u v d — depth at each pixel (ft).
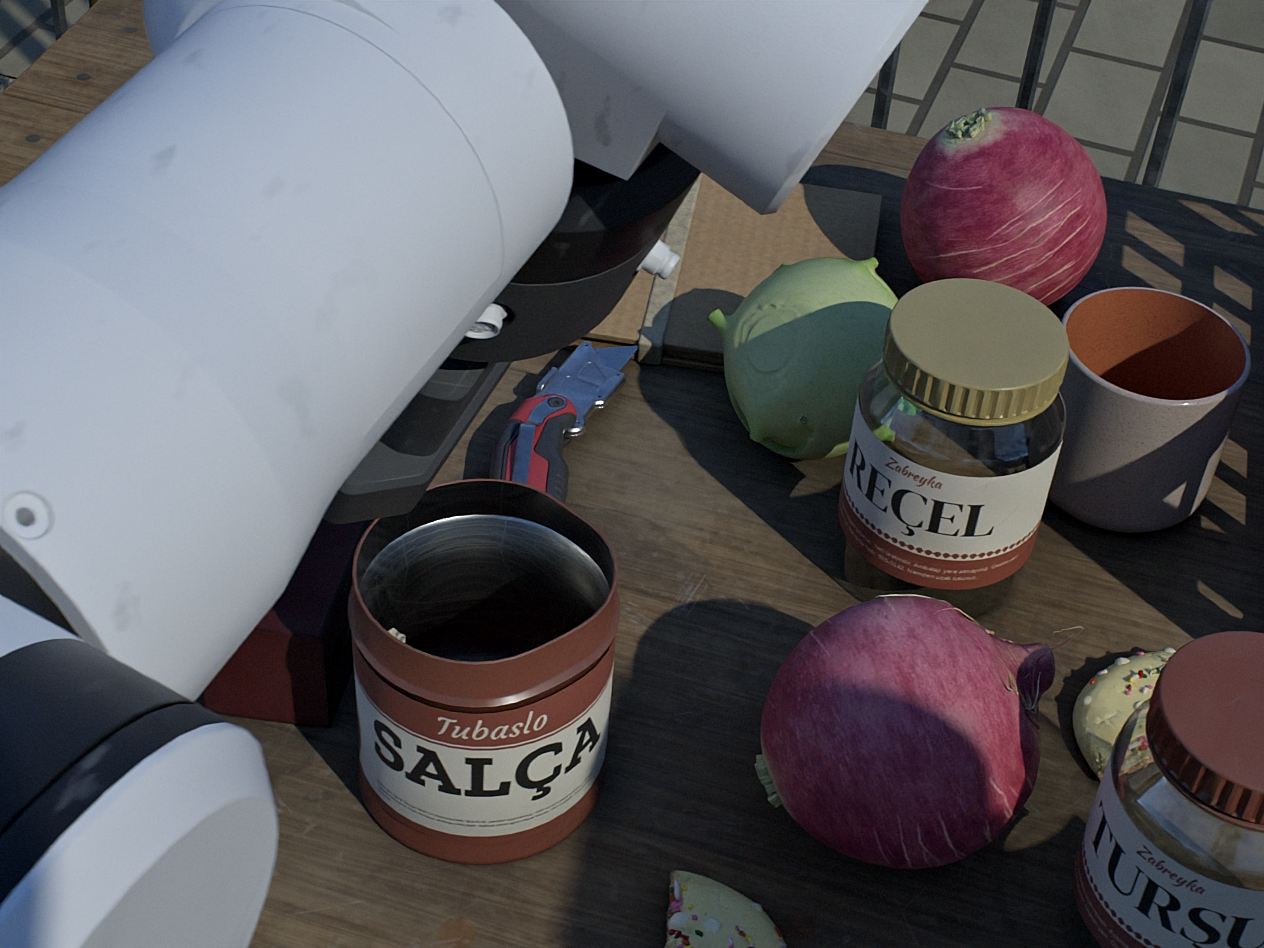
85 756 0.598
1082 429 2.794
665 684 2.630
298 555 0.936
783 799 2.345
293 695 2.504
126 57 3.679
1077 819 2.507
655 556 2.805
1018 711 2.282
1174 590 2.818
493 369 1.792
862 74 1.192
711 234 3.315
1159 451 2.763
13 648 0.634
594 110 1.287
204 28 1.018
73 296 0.845
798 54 1.194
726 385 3.092
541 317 1.528
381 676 2.244
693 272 3.235
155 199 0.903
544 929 2.338
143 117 0.949
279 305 0.907
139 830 0.593
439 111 1.003
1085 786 2.547
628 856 2.422
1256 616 2.790
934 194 3.094
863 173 3.549
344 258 0.941
